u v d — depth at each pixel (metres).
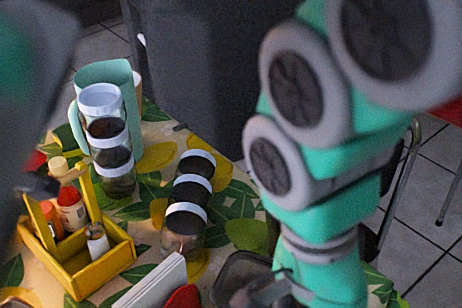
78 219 0.897
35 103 0.143
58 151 1.126
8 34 0.114
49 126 2.422
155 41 1.789
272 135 0.313
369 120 0.241
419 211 1.972
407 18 0.188
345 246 0.371
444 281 1.725
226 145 2.095
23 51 0.117
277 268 0.427
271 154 0.318
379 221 1.936
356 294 0.378
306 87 0.258
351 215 0.348
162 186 1.037
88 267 0.809
